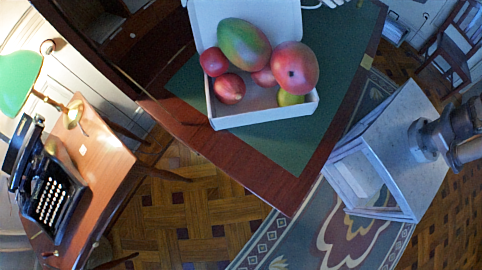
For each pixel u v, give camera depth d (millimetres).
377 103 1177
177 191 1130
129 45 506
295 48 280
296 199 358
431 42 1054
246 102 424
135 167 496
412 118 511
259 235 1013
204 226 1058
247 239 1018
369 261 882
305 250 961
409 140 483
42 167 391
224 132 410
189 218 1077
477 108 209
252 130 405
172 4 533
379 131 511
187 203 1105
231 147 399
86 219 448
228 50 310
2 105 235
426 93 1171
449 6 650
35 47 362
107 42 431
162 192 1135
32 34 318
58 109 481
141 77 478
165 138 1237
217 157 396
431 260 777
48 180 421
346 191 898
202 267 984
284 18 347
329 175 942
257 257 975
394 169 472
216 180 1132
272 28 360
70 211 426
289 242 985
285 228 1011
